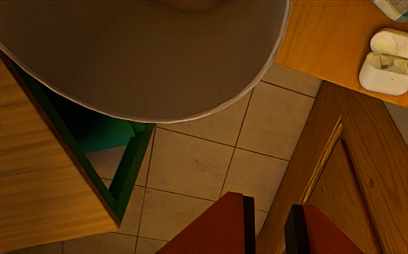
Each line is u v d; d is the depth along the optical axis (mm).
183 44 262
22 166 576
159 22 279
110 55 221
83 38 213
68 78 188
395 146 580
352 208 684
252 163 1127
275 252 1069
